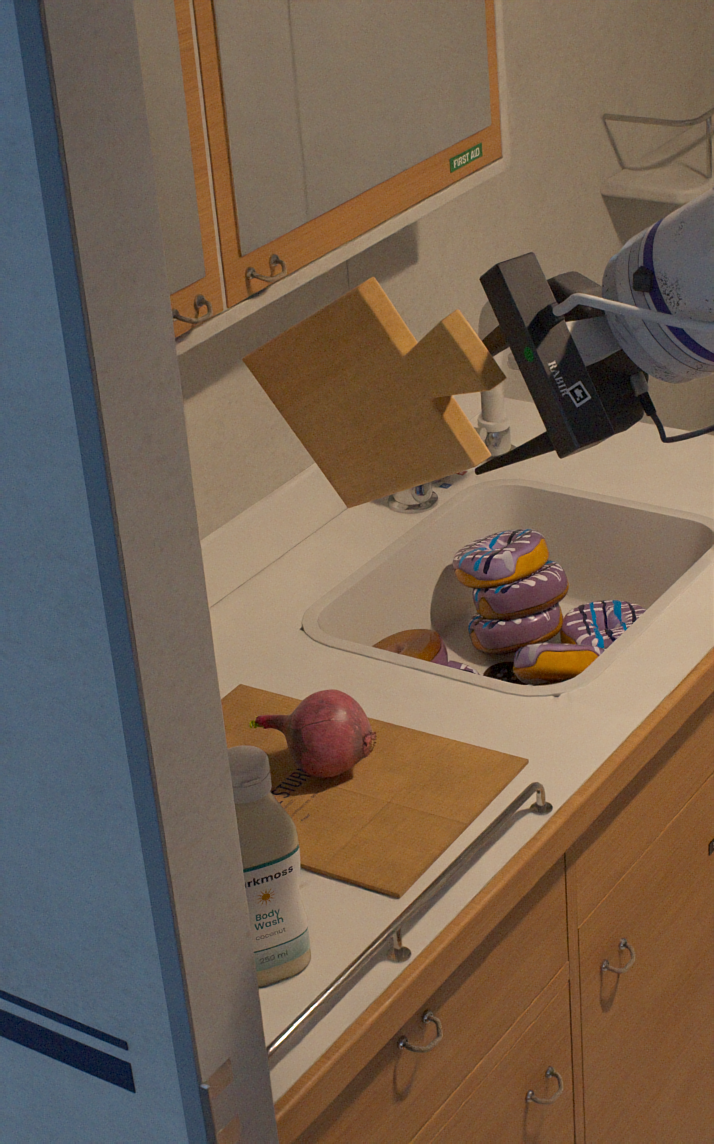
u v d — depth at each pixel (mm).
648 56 2626
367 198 1915
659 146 2703
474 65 2018
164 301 992
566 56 2450
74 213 926
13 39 901
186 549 1047
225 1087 1178
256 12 1716
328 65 1816
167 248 1682
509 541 2166
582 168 2538
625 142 2620
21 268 960
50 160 915
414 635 2063
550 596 2113
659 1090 2072
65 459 999
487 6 2022
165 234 1677
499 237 2403
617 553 2199
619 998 1933
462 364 1380
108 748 1075
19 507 1033
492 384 1375
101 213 942
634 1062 1999
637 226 2695
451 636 2203
